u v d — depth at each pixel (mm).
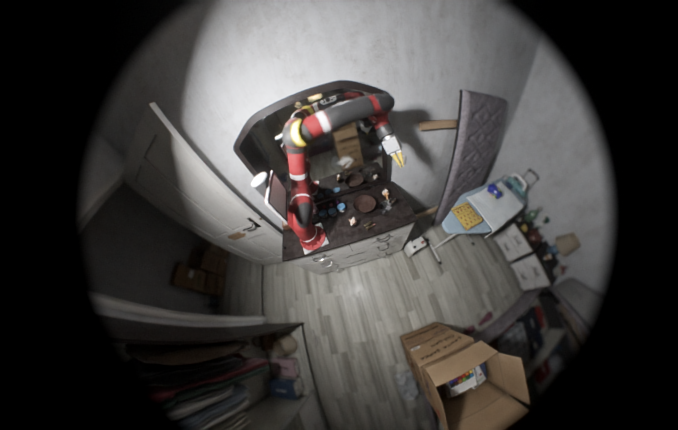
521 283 696
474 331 728
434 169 1135
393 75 461
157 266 747
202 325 535
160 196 436
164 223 1024
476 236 1330
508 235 921
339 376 821
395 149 572
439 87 502
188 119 322
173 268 992
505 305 725
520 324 414
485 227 621
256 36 185
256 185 456
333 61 379
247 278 1732
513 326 467
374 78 474
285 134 386
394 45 317
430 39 258
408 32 247
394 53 355
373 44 317
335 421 430
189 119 325
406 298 1211
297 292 1496
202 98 291
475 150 798
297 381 705
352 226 939
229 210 788
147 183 314
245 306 1453
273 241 1271
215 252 1809
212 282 1489
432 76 447
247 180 798
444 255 1350
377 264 1513
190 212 665
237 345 486
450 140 863
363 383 735
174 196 502
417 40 278
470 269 1147
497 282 919
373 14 183
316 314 1301
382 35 275
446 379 236
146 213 708
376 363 861
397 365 799
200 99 288
